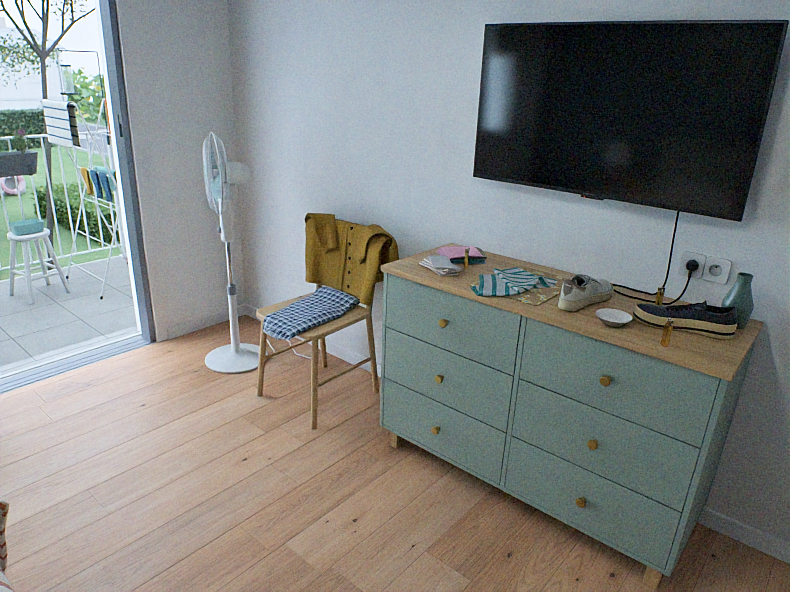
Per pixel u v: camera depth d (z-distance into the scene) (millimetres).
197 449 2369
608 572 1834
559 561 1874
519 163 2094
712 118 1646
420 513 2068
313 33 2702
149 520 1979
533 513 2085
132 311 3691
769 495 1877
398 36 2388
